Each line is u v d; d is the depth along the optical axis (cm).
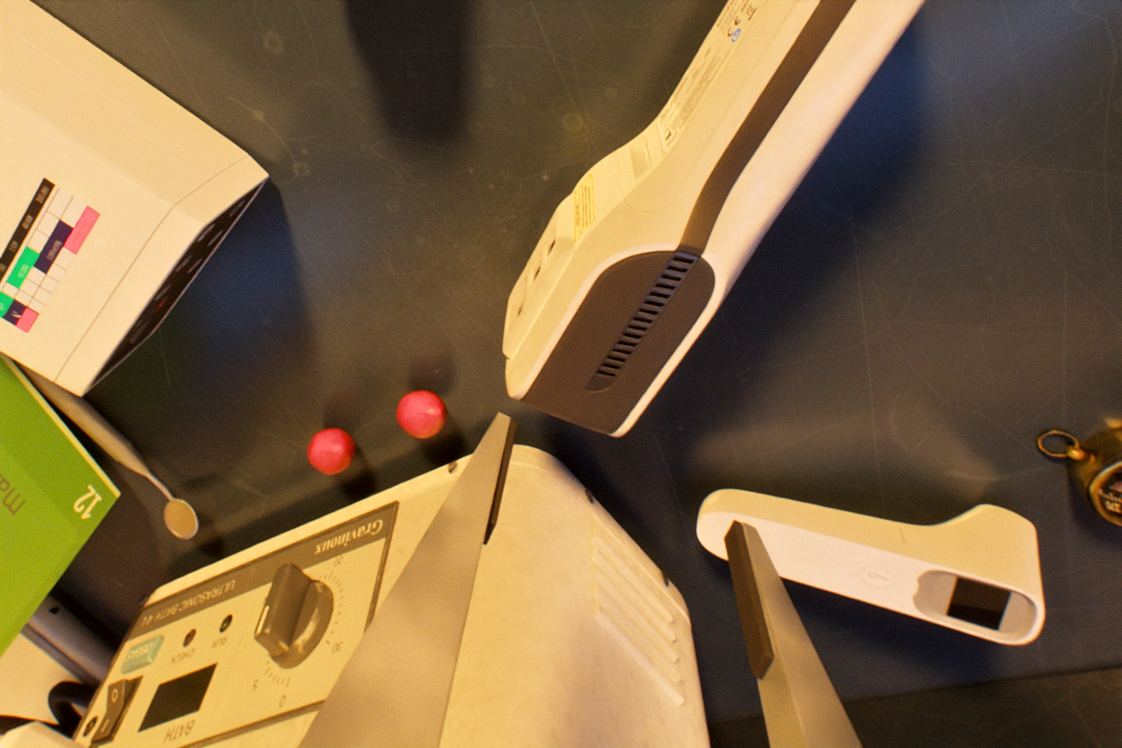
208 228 27.7
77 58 28.0
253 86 29.4
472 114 28.7
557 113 28.2
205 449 39.7
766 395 33.0
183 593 41.6
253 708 31.2
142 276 27.4
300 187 31.3
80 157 25.4
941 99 26.1
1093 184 26.7
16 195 26.4
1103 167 26.4
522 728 24.5
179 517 40.8
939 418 32.3
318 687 29.8
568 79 27.6
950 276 29.1
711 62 22.9
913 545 31.4
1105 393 30.6
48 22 28.6
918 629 38.5
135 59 29.6
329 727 8.8
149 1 28.4
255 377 36.7
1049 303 29.1
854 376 31.9
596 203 25.3
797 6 20.0
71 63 27.6
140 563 45.2
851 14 19.7
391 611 10.6
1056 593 36.0
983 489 33.8
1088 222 27.4
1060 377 30.5
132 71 29.9
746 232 22.8
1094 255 27.9
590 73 27.4
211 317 35.3
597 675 28.3
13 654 67.6
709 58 23.2
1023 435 32.1
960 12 24.7
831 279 29.9
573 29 26.7
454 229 31.2
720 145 22.1
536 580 29.0
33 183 26.1
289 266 33.3
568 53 27.1
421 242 31.7
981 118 26.2
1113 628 36.4
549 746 24.4
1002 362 30.6
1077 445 31.5
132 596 47.0
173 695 35.1
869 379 31.9
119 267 27.3
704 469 35.5
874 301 30.1
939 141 26.7
